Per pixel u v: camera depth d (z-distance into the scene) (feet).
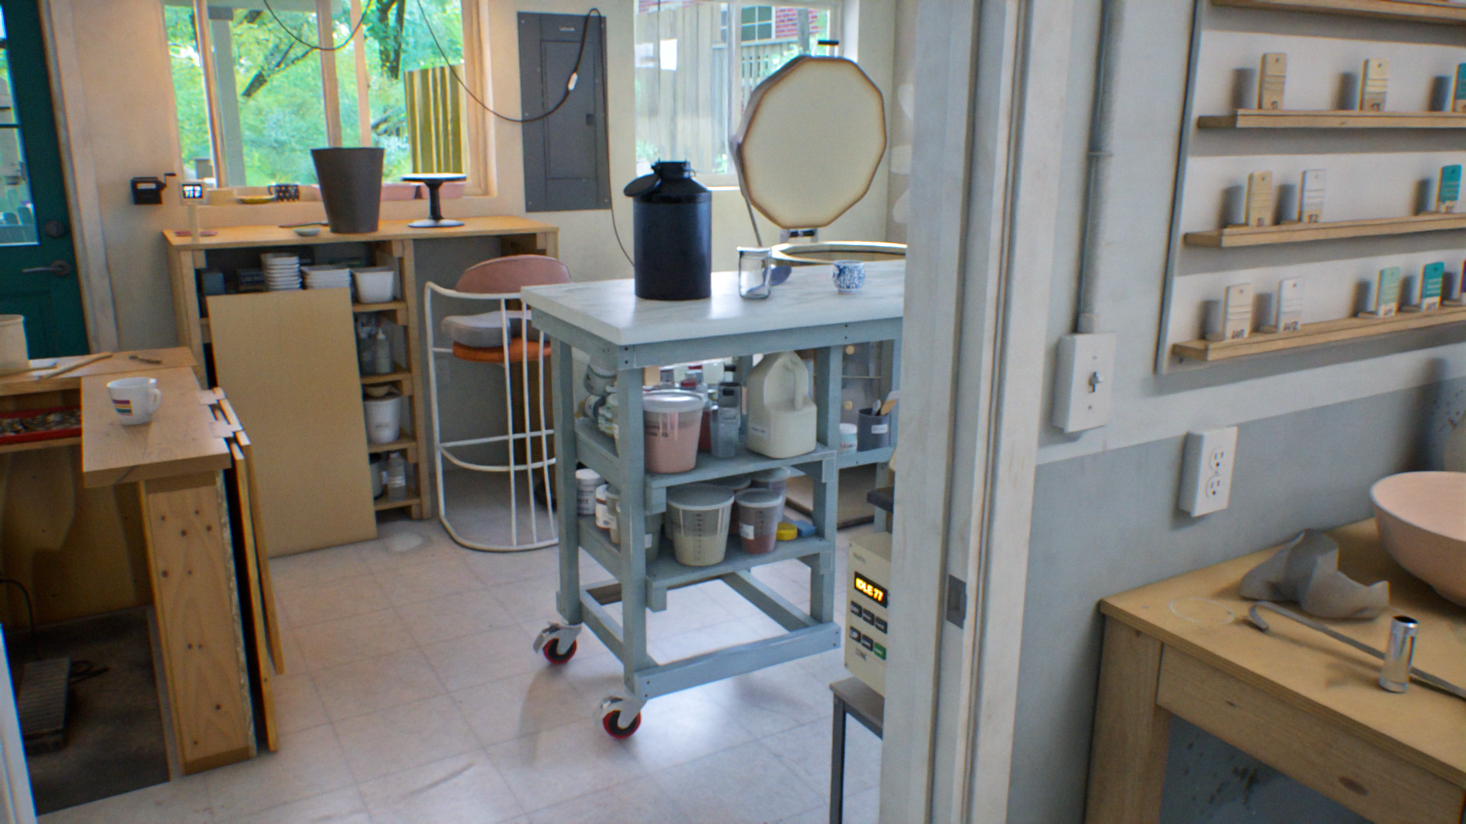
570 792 8.267
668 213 8.700
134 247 13.073
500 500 14.503
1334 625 4.356
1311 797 5.934
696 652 10.434
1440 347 5.539
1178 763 5.198
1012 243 3.852
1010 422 4.034
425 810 8.043
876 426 11.079
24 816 2.380
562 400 9.499
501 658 10.295
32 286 13.020
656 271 8.843
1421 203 5.070
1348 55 4.543
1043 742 4.638
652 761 8.671
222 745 8.525
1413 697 3.817
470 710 9.395
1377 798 3.676
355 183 12.696
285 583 11.904
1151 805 4.609
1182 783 5.255
